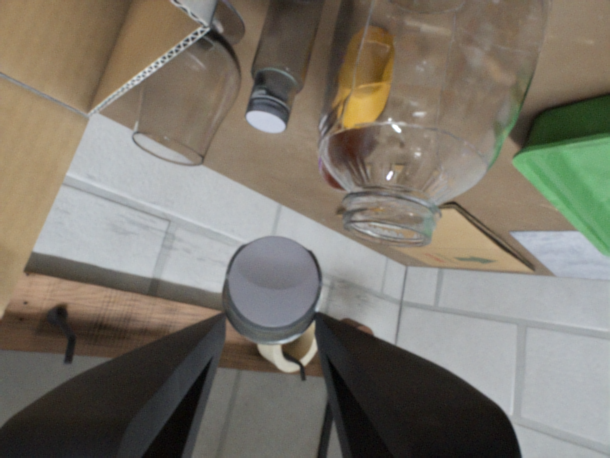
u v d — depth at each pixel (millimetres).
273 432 745
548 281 854
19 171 249
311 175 577
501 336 881
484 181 471
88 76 272
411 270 1089
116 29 286
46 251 493
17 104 246
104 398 72
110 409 69
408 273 1092
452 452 66
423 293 1042
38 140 254
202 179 648
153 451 97
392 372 86
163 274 599
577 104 301
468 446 66
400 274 1078
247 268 104
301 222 810
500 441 67
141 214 576
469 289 963
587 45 255
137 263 570
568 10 234
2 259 248
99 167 537
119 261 553
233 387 685
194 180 638
